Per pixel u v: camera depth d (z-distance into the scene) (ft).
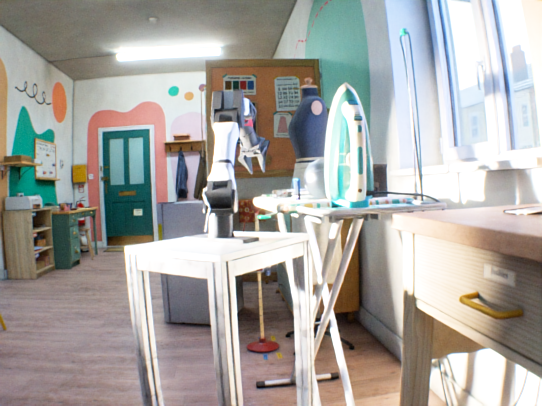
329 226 7.780
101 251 22.378
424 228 2.353
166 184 24.179
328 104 11.571
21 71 16.156
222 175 3.834
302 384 4.018
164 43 18.953
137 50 19.544
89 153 23.604
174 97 24.186
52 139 20.259
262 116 11.919
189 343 8.477
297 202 3.850
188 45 19.564
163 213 9.769
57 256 16.940
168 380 6.646
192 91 24.309
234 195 3.763
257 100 11.899
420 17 7.153
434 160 7.187
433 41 6.998
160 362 7.427
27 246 14.611
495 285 1.767
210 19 16.492
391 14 7.082
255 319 10.078
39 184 18.480
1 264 14.312
